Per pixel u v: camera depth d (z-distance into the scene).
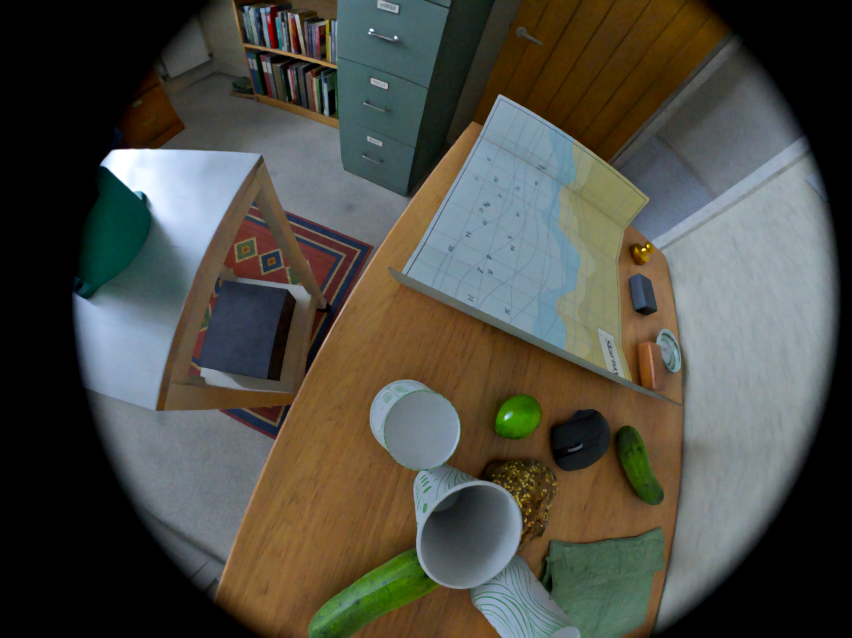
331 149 1.345
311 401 0.216
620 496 0.276
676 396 0.396
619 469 0.293
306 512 0.172
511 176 0.439
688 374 0.427
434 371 0.270
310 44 0.930
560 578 0.194
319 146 1.325
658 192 1.293
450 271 0.313
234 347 0.559
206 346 0.526
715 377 0.363
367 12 0.572
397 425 0.146
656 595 0.218
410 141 1.031
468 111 1.355
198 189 0.258
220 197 0.267
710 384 0.368
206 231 0.245
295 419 0.204
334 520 0.178
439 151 1.566
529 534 0.193
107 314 0.158
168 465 0.530
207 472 0.588
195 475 0.564
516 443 0.266
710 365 0.384
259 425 0.732
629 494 0.282
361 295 0.276
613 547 0.233
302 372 0.704
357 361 0.247
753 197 0.367
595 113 0.996
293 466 0.186
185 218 0.238
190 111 1.093
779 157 0.292
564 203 0.458
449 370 0.276
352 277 1.087
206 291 0.250
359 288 0.278
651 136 0.989
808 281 0.227
